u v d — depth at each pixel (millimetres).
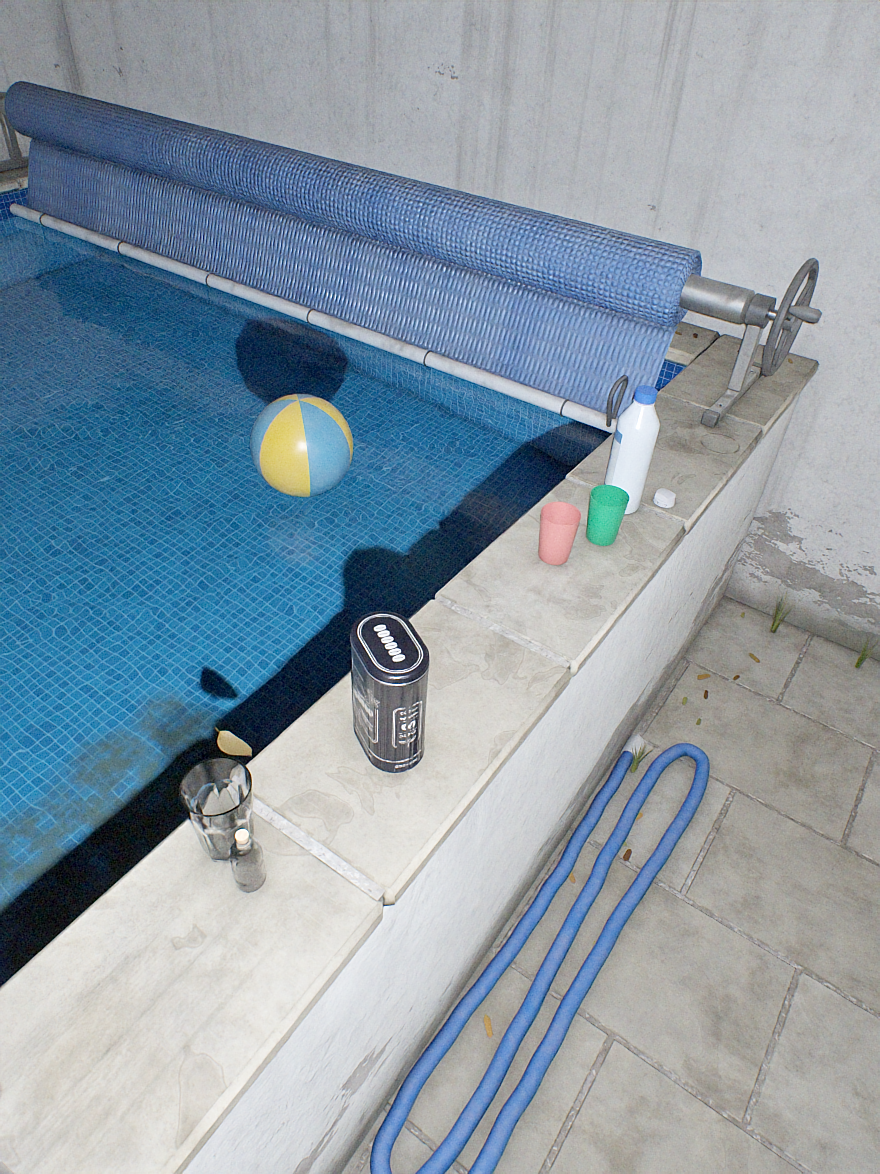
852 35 1849
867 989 1828
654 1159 1559
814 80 1933
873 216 2009
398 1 2420
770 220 2147
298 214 2468
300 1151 1209
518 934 1843
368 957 1086
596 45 2172
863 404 2254
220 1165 939
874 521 2408
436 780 1124
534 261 2066
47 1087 818
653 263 1919
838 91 1918
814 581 2623
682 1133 1594
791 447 2435
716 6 1969
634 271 1938
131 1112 805
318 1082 1136
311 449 1695
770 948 1891
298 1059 1017
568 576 1478
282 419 1694
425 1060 1636
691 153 2174
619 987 1802
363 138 2739
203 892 983
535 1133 1581
